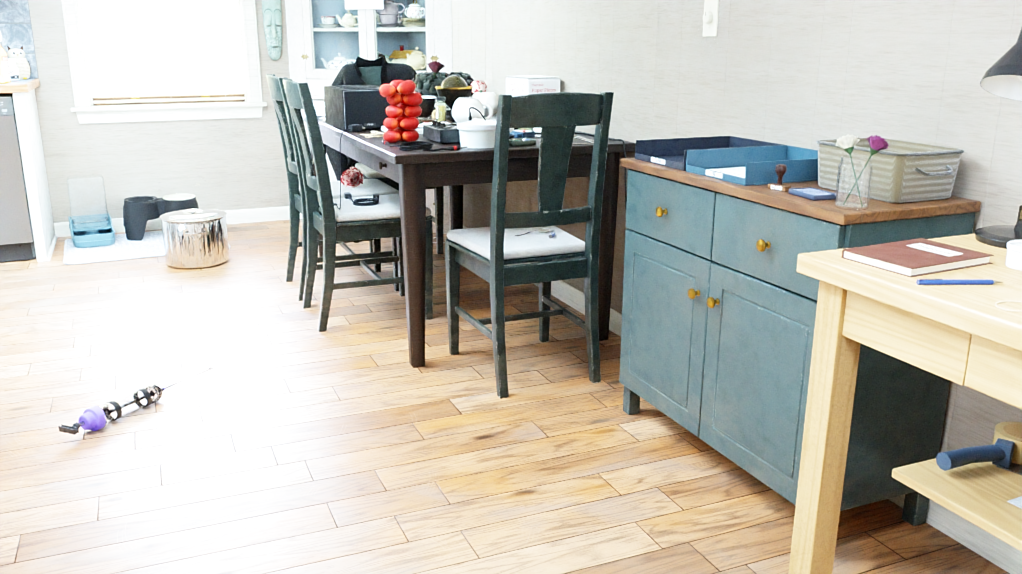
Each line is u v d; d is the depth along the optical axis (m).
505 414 2.757
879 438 1.990
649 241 2.482
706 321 2.271
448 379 3.037
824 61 2.312
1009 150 1.845
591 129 3.537
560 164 2.753
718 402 2.255
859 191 1.810
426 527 2.122
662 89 3.034
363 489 2.299
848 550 2.026
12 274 4.363
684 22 2.872
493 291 2.828
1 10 4.773
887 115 2.137
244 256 4.723
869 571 1.946
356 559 1.991
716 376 2.253
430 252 3.593
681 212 2.319
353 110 3.544
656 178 2.413
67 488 2.299
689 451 2.512
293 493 2.278
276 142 5.531
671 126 3.007
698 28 2.806
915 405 2.008
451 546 2.043
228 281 4.242
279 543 2.053
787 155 2.420
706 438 2.323
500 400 2.862
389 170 3.136
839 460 1.667
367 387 2.967
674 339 2.416
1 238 4.506
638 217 2.524
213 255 4.484
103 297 3.980
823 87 2.326
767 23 2.502
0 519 2.149
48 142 5.037
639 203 2.510
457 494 2.275
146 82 5.172
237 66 5.339
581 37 3.532
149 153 5.261
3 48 4.823
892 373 1.951
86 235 4.855
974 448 1.703
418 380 3.028
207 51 5.253
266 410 2.783
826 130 2.333
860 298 1.532
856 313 1.544
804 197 1.933
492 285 2.830
